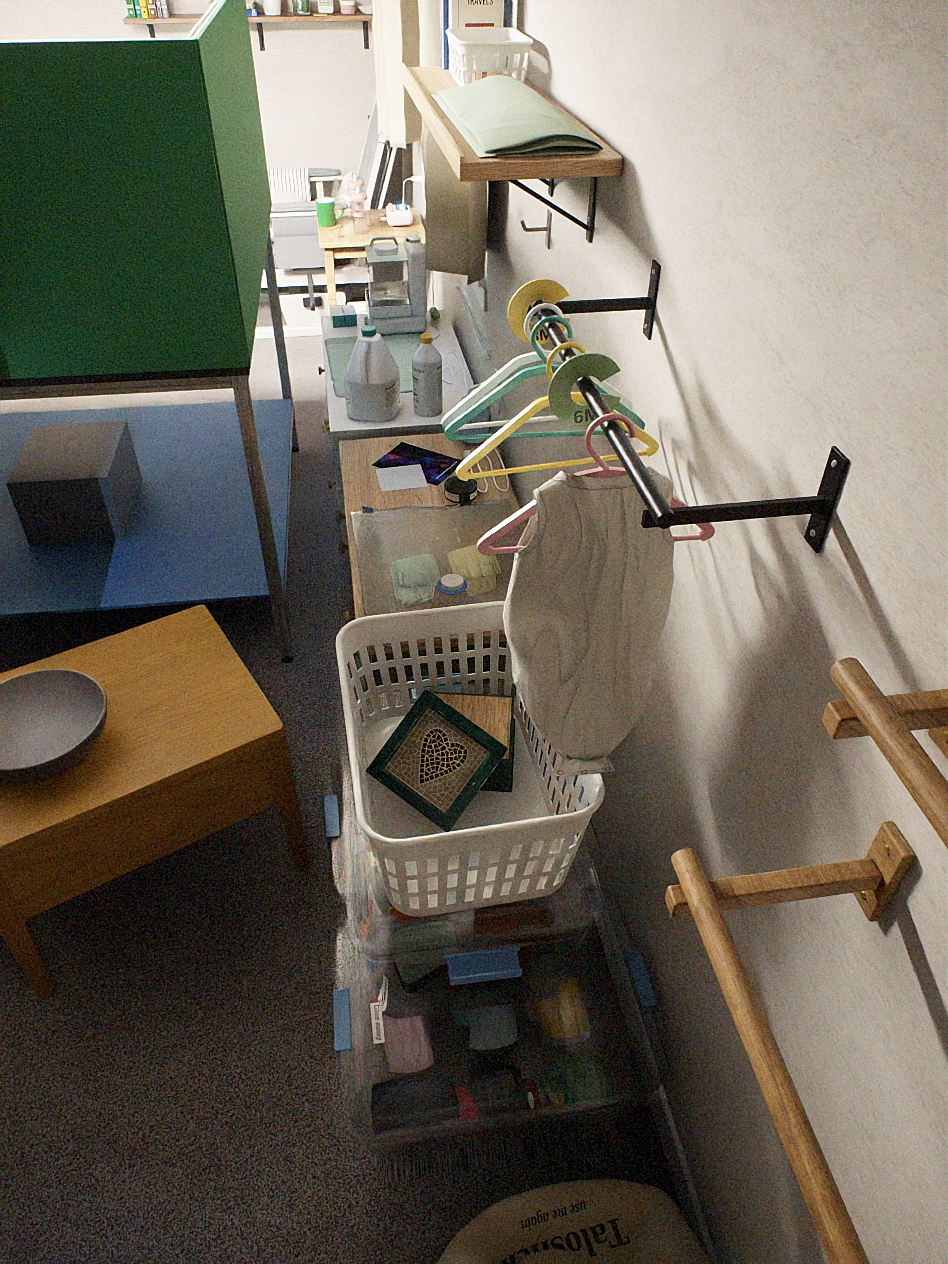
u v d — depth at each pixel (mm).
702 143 1053
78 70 1578
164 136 1660
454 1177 1551
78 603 2406
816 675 910
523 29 1838
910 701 661
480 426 1262
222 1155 1576
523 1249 1420
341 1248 1470
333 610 2749
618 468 976
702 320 1101
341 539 3044
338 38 4183
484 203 2200
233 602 2778
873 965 856
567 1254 1420
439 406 2610
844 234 786
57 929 1913
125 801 1610
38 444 2644
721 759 1177
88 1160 1569
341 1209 1513
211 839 2094
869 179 743
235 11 2265
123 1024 1756
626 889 1699
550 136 1326
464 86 1631
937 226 667
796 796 978
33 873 1597
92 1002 1790
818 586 889
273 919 1934
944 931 742
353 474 2361
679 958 1428
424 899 1264
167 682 1823
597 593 1024
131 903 1962
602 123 1403
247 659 2576
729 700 1133
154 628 1954
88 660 1874
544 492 972
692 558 1209
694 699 1253
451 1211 1512
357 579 2008
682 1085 1476
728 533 1087
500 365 2449
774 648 996
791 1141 615
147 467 2961
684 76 1084
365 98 4358
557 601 1046
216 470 2947
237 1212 1509
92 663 1867
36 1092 1657
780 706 995
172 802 1688
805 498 851
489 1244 1394
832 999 943
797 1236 1087
